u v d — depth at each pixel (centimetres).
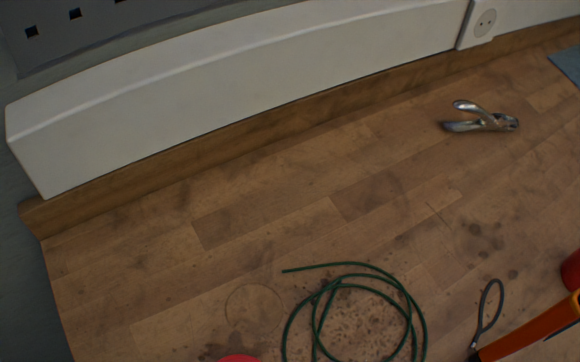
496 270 43.6
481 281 42.8
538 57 70.8
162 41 35.0
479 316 40.1
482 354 34.6
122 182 43.7
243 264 43.3
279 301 41.1
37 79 30.9
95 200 43.4
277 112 48.8
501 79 64.7
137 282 41.3
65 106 29.9
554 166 53.6
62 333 66.8
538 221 47.8
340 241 45.4
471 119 58.0
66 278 40.6
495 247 45.4
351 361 37.5
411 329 39.3
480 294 41.8
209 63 33.9
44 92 30.9
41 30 26.4
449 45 50.5
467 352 37.8
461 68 63.8
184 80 33.8
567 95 64.5
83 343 36.6
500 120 54.4
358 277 43.0
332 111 54.4
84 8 27.3
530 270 43.5
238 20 37.1
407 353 38.0
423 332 39.3
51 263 41.5
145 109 33.9
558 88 65.4
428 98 60.0
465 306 41.0
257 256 44.0
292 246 44.8
